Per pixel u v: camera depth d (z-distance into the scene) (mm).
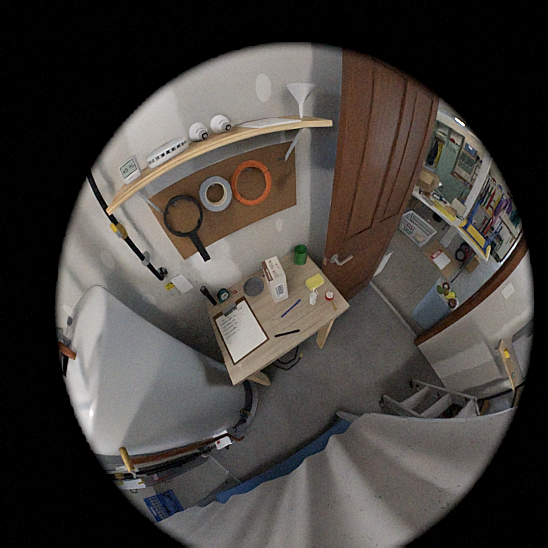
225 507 467
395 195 878
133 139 219
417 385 1335
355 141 452
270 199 700
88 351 217
